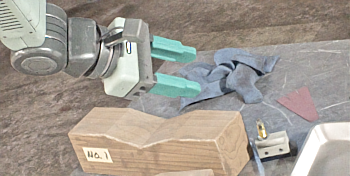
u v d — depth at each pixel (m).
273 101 1.776
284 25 4.146
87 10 5.132
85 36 1.206
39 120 4.120
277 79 1.847
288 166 1.569
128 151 1.671
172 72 2.030
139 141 1.661
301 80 1.812
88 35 1.207
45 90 4.381
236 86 1.819
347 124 1.563
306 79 1.809
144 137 1.669
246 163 1.619
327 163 1.537
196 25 4.464
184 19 4.576
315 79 1.797
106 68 1.223
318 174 1.519
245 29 4.242
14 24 1.106
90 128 1.723
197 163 1.591
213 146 1.548
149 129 1.686
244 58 1.853
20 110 4.277
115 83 1.224
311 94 1.752
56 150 3.822
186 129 1.603
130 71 1.222
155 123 1.699
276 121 1.709
